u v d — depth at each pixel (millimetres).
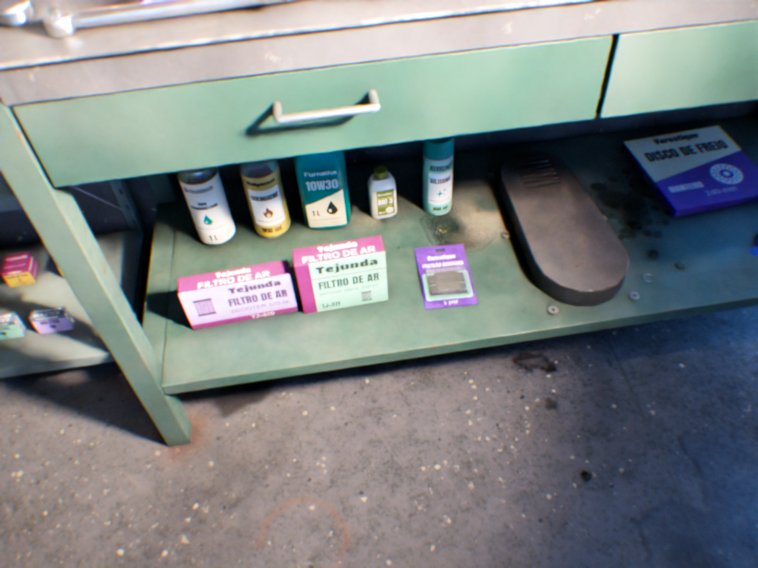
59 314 1421
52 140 798
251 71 768
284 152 865
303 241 1446
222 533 1247
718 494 1257
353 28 748
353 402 1427
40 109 765
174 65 748
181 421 1318
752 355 1463
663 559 1182
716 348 1480
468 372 1466
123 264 1591
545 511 1251
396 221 1476
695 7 792
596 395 1413
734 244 1389
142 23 752
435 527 1239
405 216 1486
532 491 1278
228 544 1233
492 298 1318
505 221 1463
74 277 971
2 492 1318
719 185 1481
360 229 1464
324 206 1414
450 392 1433
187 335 1287
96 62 731
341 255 1218
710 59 855
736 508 1237
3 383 1495
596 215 1394
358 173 1593
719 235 1408
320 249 1231
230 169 1583
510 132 1628
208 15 758
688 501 1251
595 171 1564
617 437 1346
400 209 1502
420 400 1423
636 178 1541
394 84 814
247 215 1510
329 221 1448
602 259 1310
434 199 1446
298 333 1279
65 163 825
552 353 1490
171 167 855
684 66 857
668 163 1539
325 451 1352
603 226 1372
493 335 1257
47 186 845
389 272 1375
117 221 1648
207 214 1370
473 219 1470
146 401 1236
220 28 735
